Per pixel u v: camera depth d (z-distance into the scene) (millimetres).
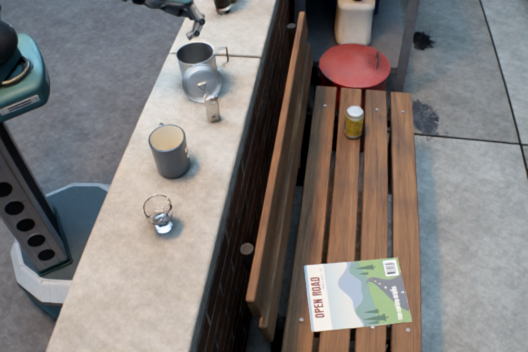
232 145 1183
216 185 1107
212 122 1230
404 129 1858
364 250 1533
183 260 988
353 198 1662
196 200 1083
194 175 1128
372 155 1781
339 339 1352
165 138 1125
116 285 955
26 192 1462
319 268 1495
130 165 1155
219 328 1265
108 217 1061
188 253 998
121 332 891
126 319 908
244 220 1519
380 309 1400
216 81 1264
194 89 1261
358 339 1349
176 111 1266
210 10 1567
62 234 1829
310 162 1770
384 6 2815
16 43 1238
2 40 1190
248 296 1079
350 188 1690
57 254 1703
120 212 1069
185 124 1235
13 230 1526
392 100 1963
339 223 1601
